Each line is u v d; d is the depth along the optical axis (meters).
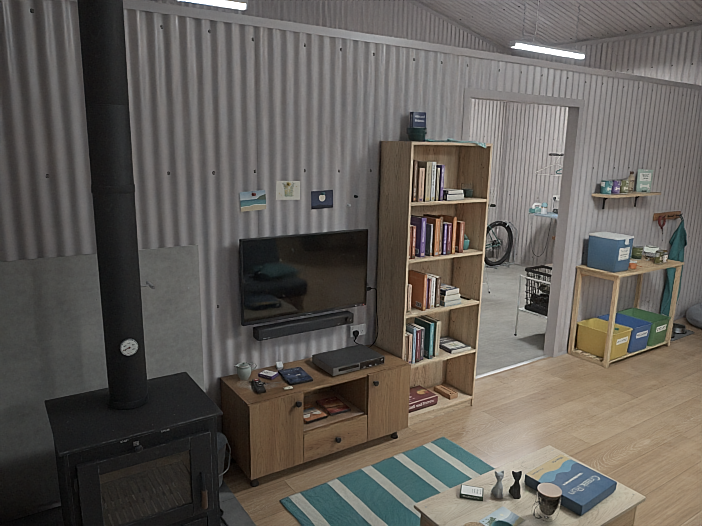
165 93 2.671
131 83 2.579
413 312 3.467
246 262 2.972
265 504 2.813
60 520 2.645
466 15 7.280
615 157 4.819
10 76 2.304
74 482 1.985
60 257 2.513
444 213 3.780
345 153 3.278
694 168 5.594
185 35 2.655
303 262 3.167
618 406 3.959
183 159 2.780
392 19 7.005
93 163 2.042
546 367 4.631
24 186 2.416
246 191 2.988
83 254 2.571
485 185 3.589
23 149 2.392
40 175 2.436
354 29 6.752
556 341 4.831
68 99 2.436
